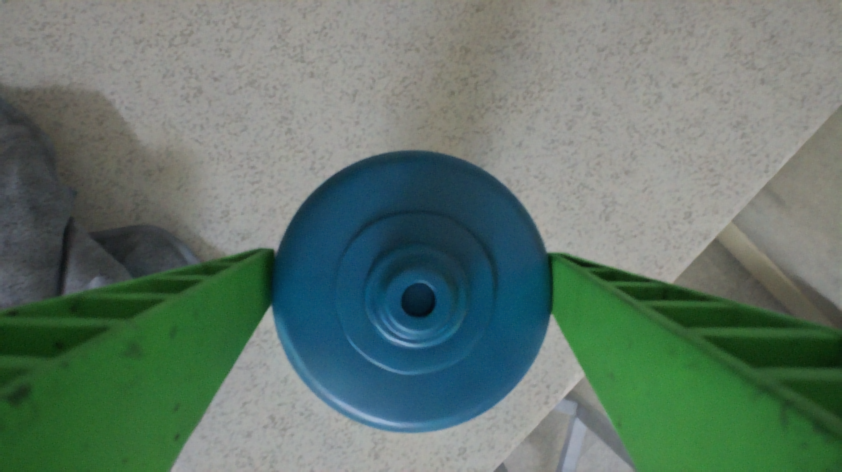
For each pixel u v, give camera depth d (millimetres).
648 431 66
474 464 296
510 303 108
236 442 291
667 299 85
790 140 313
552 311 113
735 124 312
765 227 1068
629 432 72
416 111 303
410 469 294
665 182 308
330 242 107
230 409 291
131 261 277
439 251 98
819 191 868
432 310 90
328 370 106
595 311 86
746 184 310
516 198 112
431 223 106
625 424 73
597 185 306
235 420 291
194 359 76
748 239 1149
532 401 299
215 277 86
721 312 73
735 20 314
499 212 109
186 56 298
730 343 60
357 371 106
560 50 309
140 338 61
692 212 308
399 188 108
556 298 110
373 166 109
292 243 108
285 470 291
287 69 301
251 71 300
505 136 305
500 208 109
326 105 301
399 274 90
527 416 299
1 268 243
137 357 60
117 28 297
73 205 274
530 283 109
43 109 293
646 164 308
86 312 73
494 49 307
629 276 93
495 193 110
